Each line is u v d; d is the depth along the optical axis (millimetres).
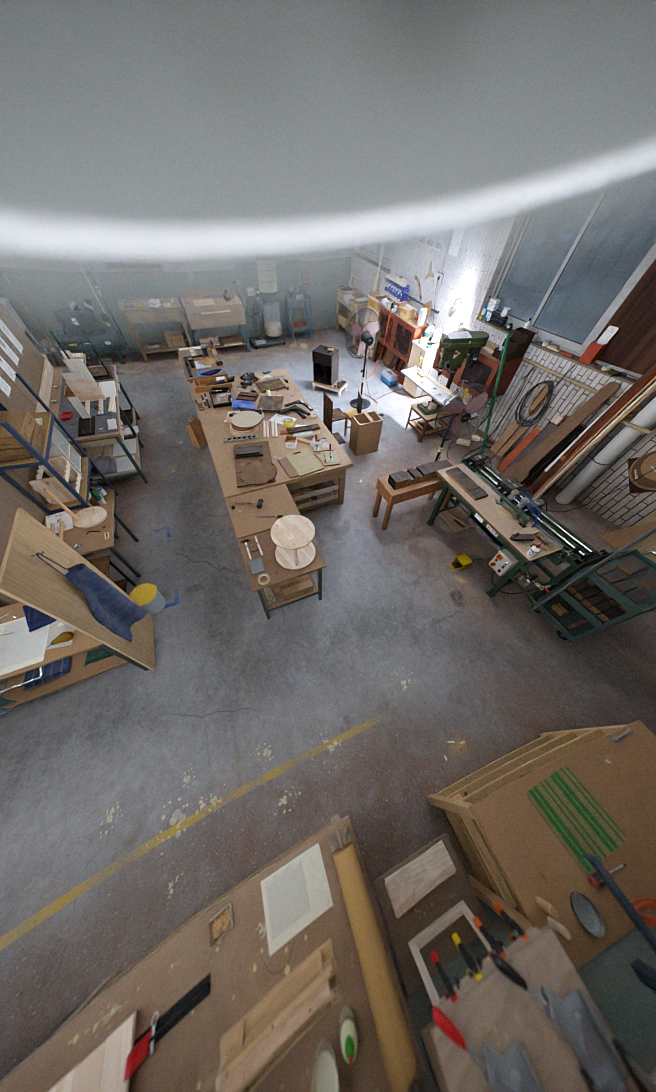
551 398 4105
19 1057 1880
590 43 52
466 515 3760
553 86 52
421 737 2536
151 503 4212
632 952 1395
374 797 2319
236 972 1414
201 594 3347
